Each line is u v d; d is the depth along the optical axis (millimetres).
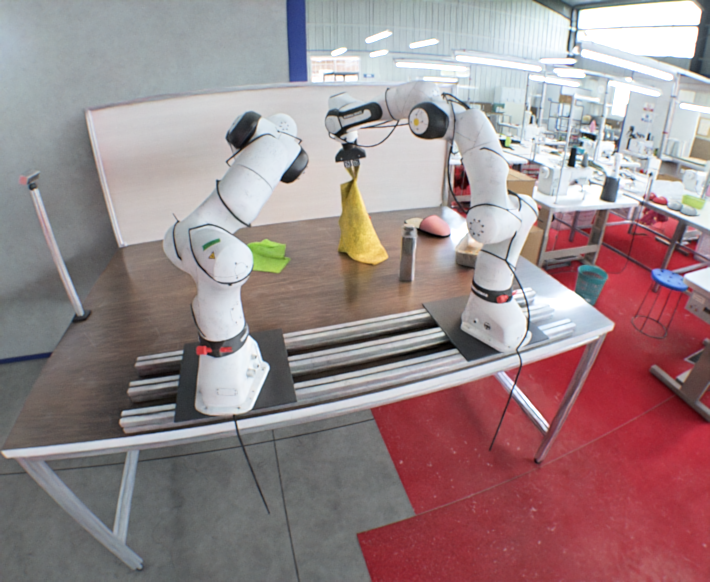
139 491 1405
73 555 1097
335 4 9170
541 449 1519
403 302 1260
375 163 1941
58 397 826
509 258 932
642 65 2094
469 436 1726
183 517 1324
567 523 1273
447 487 1484
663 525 1180
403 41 10231
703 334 2321
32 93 1429
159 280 1402
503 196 844
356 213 1495
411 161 1993
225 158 1696
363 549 1249
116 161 1528
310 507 1411
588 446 1603
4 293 1849
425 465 1592
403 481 1521
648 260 3498
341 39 9746
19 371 2004
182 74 1655
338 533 1310
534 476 1494
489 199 845
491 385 2030
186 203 1741
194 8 1508
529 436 1697
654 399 1820
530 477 1492
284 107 1661
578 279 2729
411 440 1721
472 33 10602
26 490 1302
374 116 1059
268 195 773
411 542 1270
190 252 672
